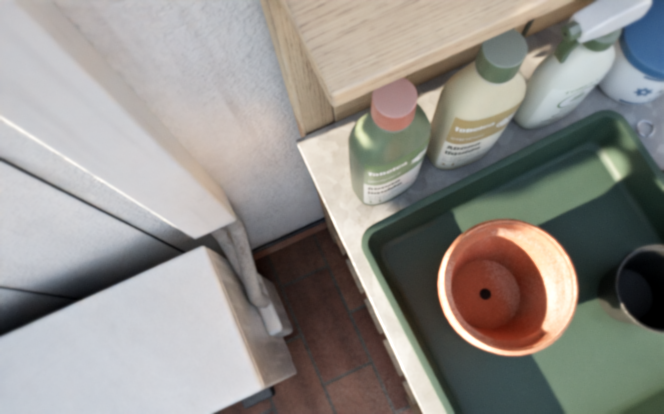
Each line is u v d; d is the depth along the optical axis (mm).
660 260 626
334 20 332
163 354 940
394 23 329
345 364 1491
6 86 418
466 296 673
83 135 523
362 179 610
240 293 1121
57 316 963
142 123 564
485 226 581
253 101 738
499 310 667
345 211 717
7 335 961
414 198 717
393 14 331
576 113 734
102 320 958
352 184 694
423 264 692
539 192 707
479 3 330
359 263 700
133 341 947
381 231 663
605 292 640
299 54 551
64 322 960
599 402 646
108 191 796
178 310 956
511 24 338
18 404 932
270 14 481
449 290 587
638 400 642
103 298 967
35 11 384
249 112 761
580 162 714
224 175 929
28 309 1130
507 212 703
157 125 639
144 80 591
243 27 581
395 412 1457
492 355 663
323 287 1542
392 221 655
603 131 696
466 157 679
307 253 1566
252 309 1177
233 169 922
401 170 597
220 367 931
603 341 661
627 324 665
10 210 723
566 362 658
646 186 673
